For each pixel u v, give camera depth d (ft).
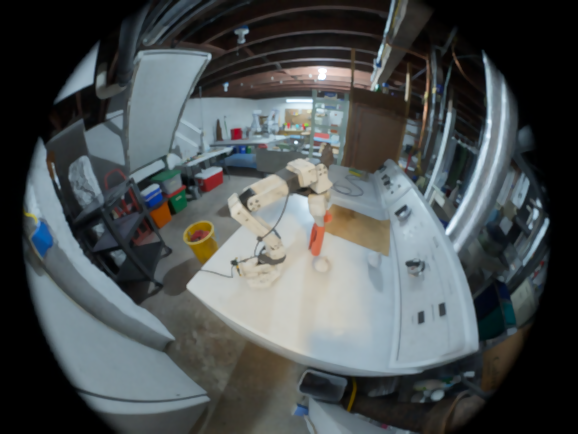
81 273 0.691
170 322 3.106
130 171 4.604
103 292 1.101
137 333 1.746
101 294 1.016
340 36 2.057
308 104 14.120
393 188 2.233
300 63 4.817
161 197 5.998
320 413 0.985
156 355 1.816
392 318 0.954
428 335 0.542
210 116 11.030
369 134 4.233
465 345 0.239
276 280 1.291
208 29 1.282
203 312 3.574
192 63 2.459
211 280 1.259
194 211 7.497
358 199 2.449
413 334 0.658
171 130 5.154
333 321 1.007
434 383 0.579
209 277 1.281
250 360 2.728
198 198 8.593
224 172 12.200
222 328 3.301
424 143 2.224
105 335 0.758
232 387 2.110
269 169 6.888
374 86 4.773
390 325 0.911
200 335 3.036
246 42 2.345
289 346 0.872
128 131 2.795
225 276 1.286
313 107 4.375
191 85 3.525
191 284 1.200
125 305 1.643
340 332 0.933
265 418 1.542
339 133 4.765
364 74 4.732
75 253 0.692
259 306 1.107
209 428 1.010
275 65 5.005
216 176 9.435
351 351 0.807
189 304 3.686
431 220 1.117
